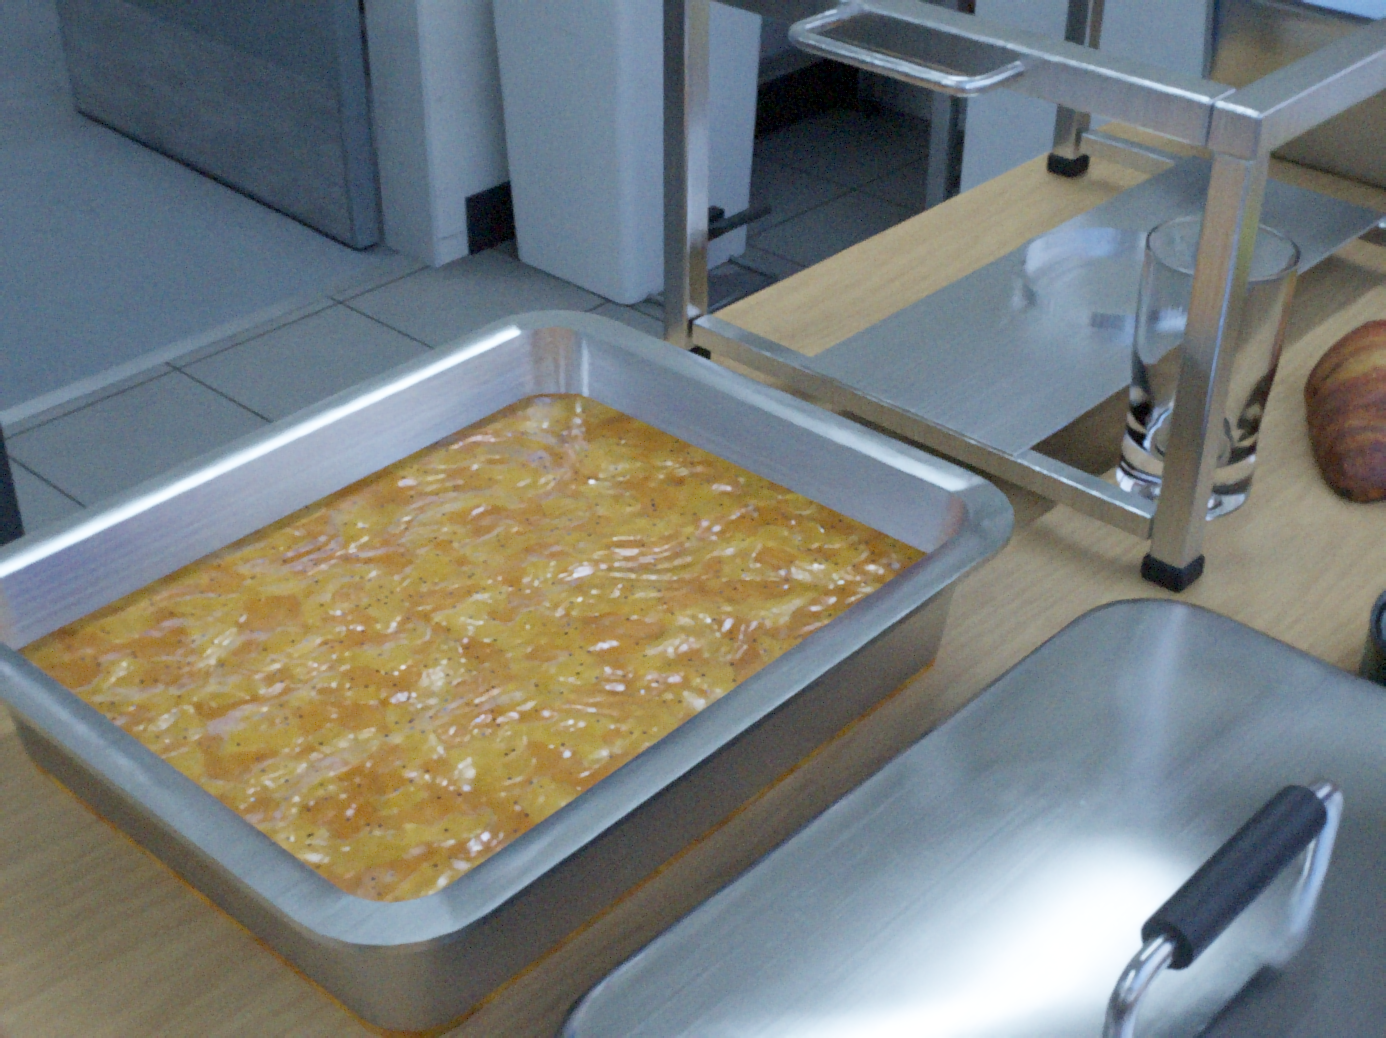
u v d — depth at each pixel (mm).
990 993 532
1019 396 867
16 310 2997
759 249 3196
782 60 3442
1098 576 800
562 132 2935
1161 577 790
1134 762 615
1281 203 1049
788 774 692
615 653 697
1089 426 905
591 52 2813
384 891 594
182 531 735
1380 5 1359
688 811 643
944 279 1036
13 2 4256
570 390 857
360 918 541
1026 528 831
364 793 632
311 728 660
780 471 790
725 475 800
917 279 1036
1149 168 1115
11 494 2186
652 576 738
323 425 772
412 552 751
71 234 3234
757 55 2995
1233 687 648
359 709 669
